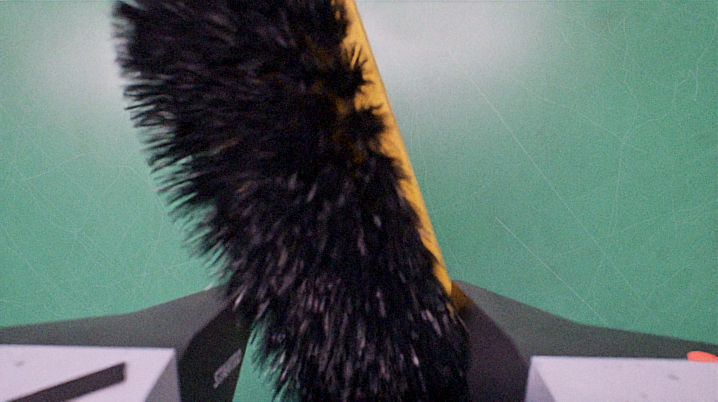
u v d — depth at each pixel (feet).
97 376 0.218
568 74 0.668
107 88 0.693
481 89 0.674
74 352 0.237
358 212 0.338
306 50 0.286
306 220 0.317
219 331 0.318
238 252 0.326
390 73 0.677
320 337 0.359
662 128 0.671
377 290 0.337
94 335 0.265
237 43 0.283
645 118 0.670
